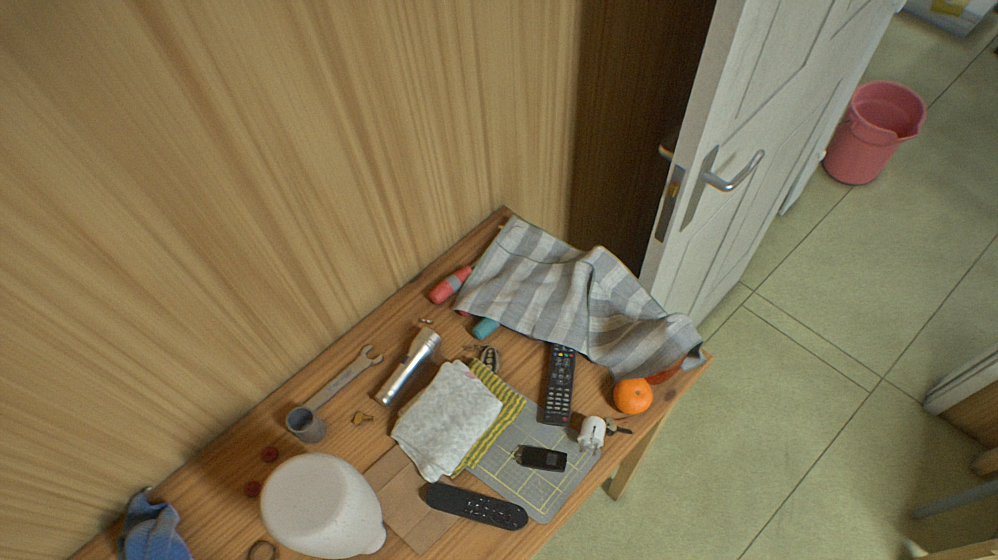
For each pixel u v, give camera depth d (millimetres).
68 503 747
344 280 864
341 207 764
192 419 816
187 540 820
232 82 554
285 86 597
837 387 1875
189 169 579
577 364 925
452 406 827
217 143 582
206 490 848
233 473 857
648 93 1188
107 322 621
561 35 867
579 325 924
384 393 873
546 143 1027
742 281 2035
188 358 738
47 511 730
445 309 965
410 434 840
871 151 2045
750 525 1704
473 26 730
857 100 2086
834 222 2133
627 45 1015
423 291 979
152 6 468
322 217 750
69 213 523
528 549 813
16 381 589
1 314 536
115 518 832
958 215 2143
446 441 814
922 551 1673
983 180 2208
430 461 823
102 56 465
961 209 2154
